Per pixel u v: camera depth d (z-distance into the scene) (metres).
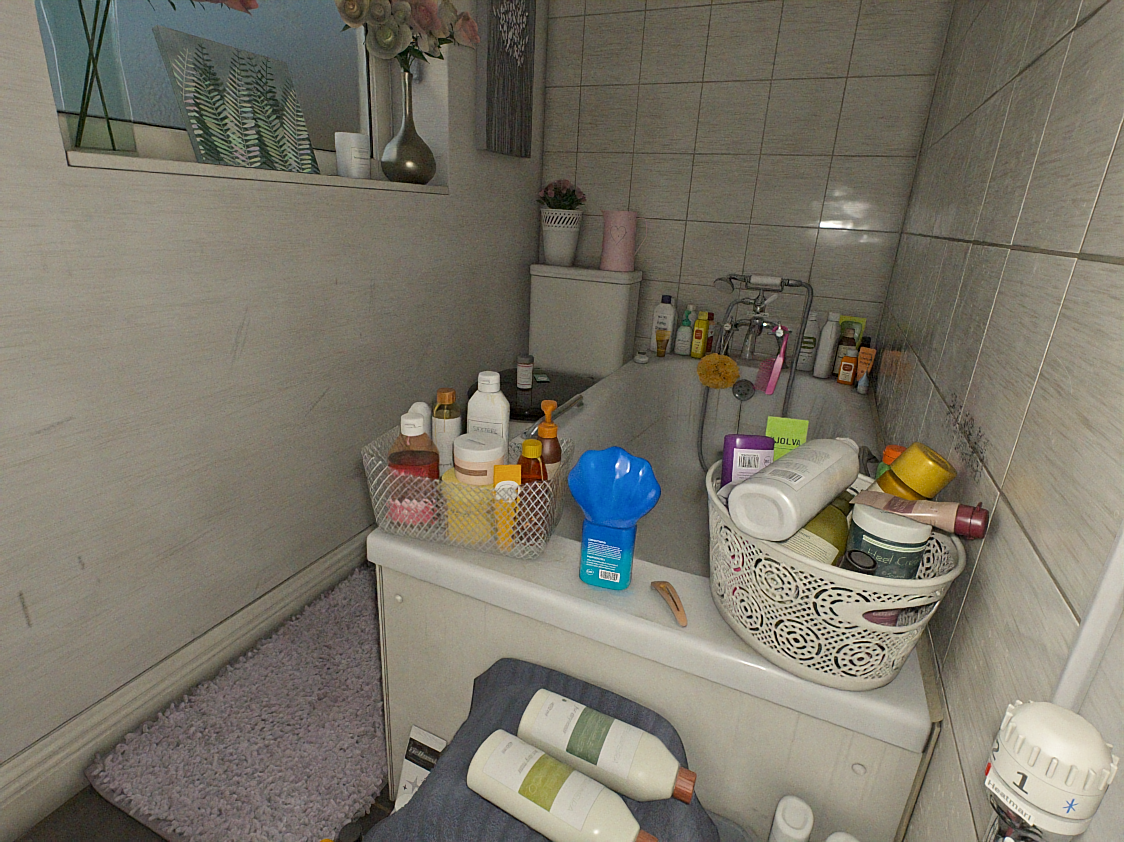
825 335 1.738
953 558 0.584
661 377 1.859
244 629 1.242
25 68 0.767
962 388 0.715
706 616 0.690
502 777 0.575
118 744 1.016
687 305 2.031
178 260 0.991
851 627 0.560
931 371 0.914
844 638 0.559
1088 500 0.370
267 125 1.251
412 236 1.530
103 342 0.909
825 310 1.855
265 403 1.204
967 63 1.143
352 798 0.971
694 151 1.886
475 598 0.775
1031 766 0.270
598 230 2.088
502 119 1.756
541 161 2.098
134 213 0.916
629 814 0.557
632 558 0.723
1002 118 0.779
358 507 1.527
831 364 1.769
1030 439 0.479
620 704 0.706
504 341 2.087
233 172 1.052
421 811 0.604
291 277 1.207
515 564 0.770
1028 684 0.401
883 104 1.649
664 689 0.689
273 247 1.155
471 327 1.871
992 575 0.503
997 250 0.682
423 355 1.666
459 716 0.855
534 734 0.634
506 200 1.927
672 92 1.865
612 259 1.947
